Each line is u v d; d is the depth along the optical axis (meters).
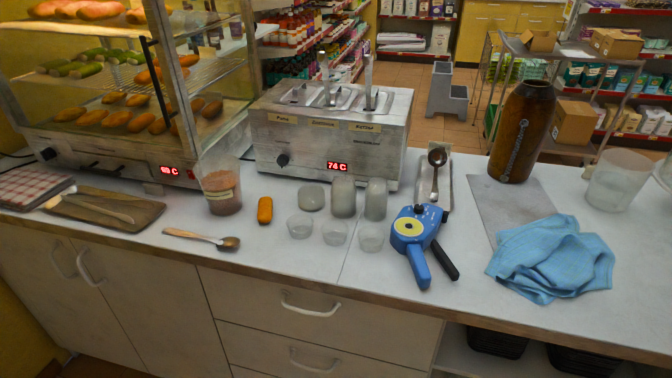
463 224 0.902
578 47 2.576
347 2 3.645
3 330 1.267
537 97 0.905
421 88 4.309
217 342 1.085
